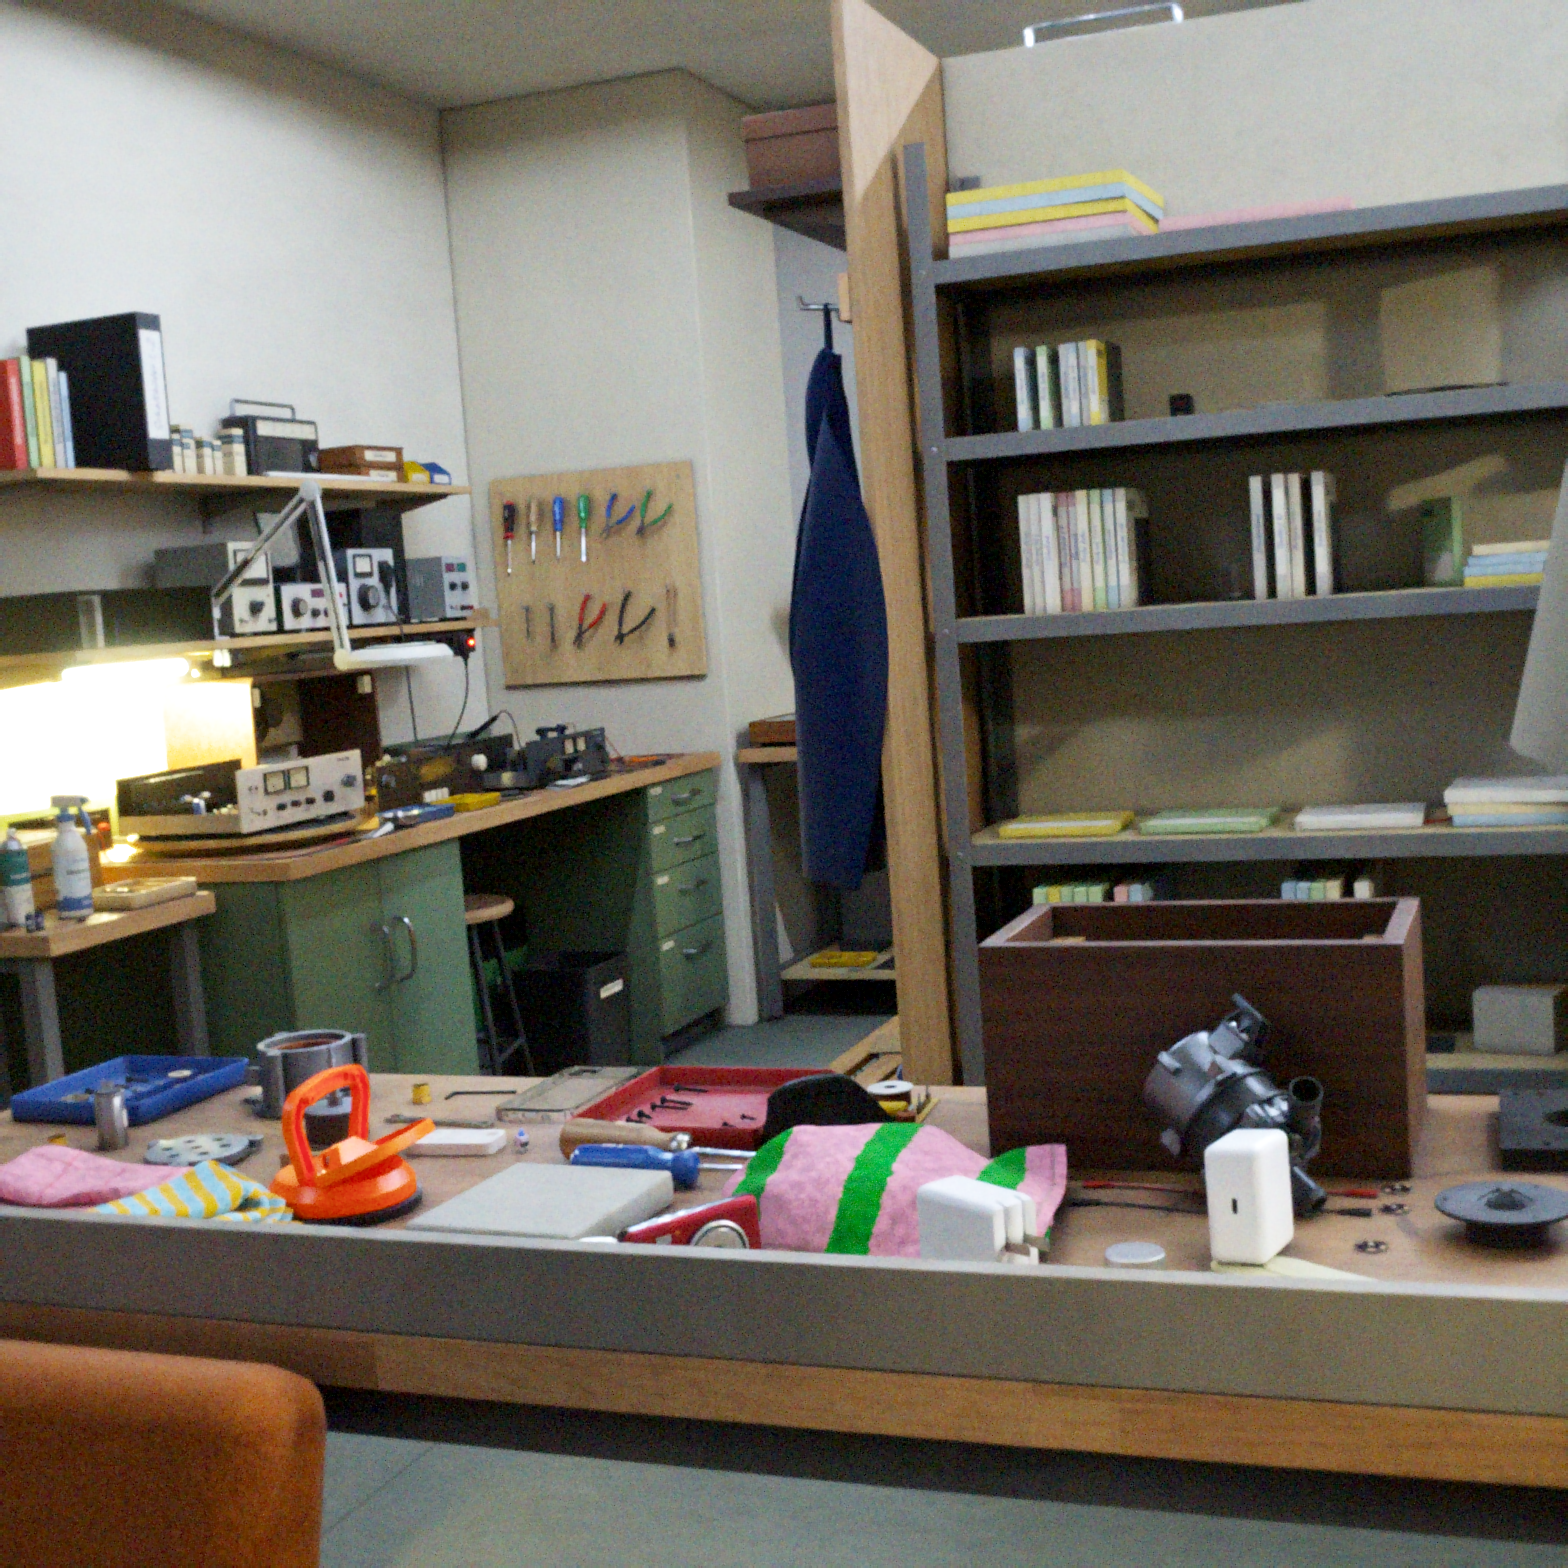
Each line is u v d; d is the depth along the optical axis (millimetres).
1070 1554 2540
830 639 3046
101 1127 1715
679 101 5576
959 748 3161
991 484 3412
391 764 4464
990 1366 1090
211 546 4407
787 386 6246
